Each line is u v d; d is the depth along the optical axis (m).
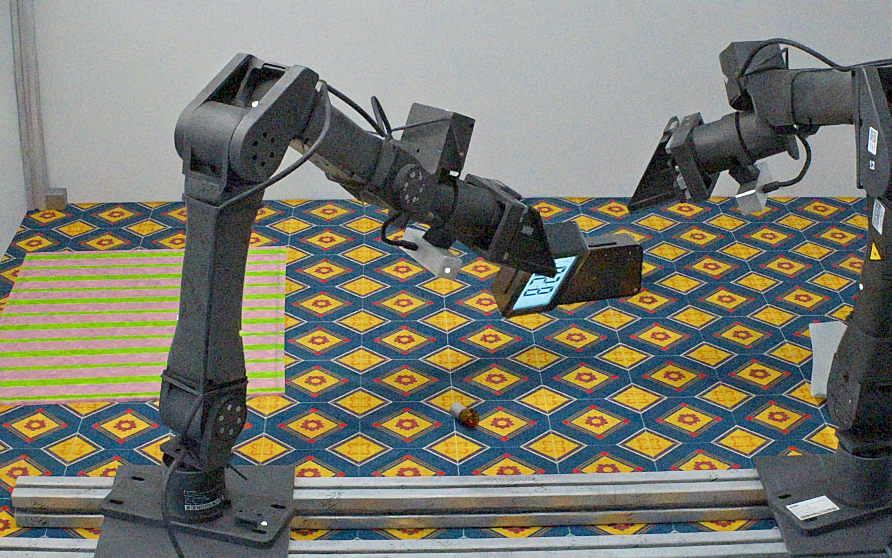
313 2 2.330
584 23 2.357
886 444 1.548
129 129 2.402
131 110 2.389
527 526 1.636
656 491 1.622
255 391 1.890
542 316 2.088
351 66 2.373
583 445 1.786
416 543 1.535
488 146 2.433
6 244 2.279
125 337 2.017
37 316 2.070
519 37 2.363
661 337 2.033
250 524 1.530
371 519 1.624
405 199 1.655
